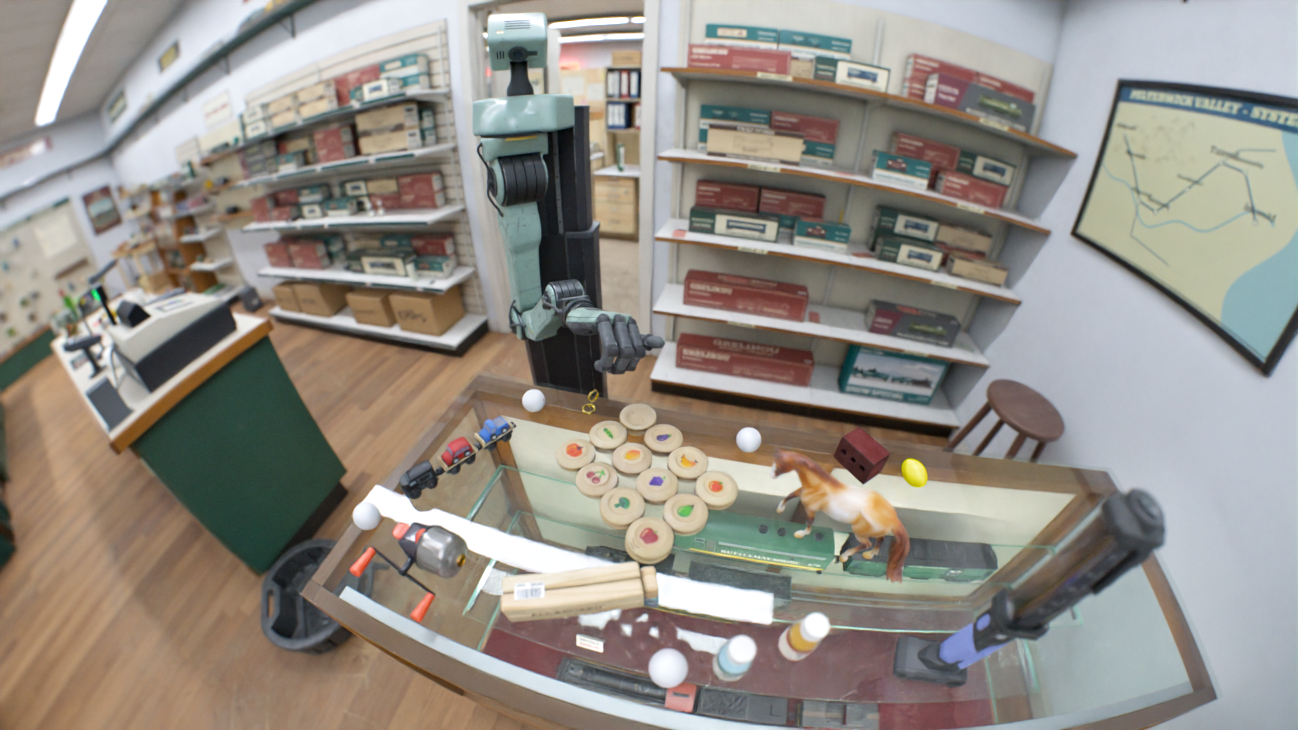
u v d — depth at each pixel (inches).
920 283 76.09
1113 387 37.09
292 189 87.19
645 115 68.57
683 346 85.56
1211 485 20.17
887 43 52.30
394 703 35.27
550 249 41.62
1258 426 15.69
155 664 24.81
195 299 34.15
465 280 99.28
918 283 76.20
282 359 91.33
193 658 28.84
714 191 71.18
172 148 88.07
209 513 33.04
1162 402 28.65
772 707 29.50
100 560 31.26
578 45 256.75
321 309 100.23
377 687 36.30
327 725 30.22
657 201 78.95
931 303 77.90
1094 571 7.77
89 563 29.41
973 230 63.54
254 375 40.48
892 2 48.16
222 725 23.95
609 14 166.17
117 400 21.75
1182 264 25.88
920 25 48.83
